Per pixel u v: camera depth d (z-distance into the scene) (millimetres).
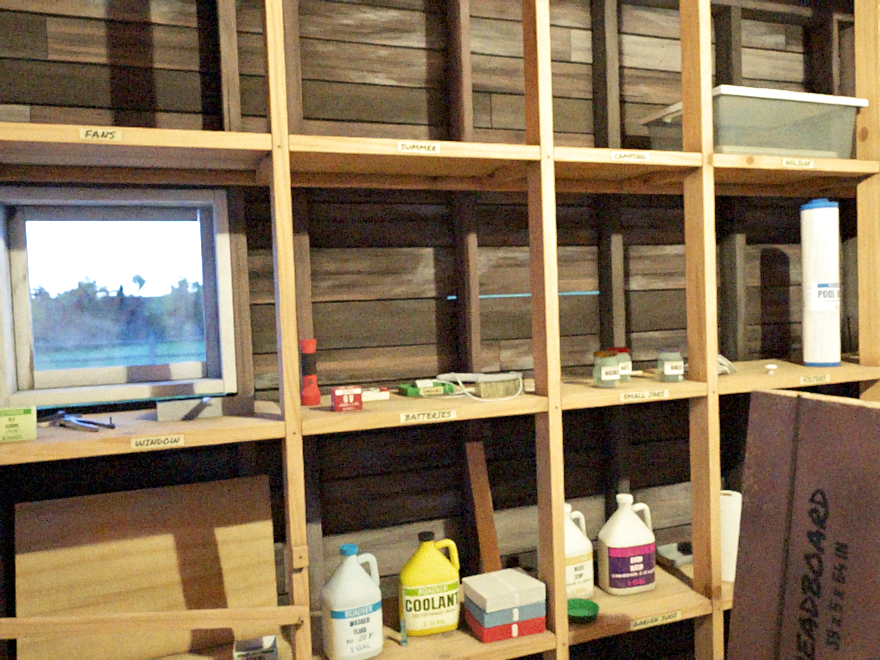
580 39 2596
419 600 2008
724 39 2749
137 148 1628
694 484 2230
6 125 1505
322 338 2299
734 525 2307
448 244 2440
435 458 2443
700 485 2204
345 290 2319
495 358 2511
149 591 1970
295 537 1735
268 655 1877
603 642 2695
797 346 2989
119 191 1991
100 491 2086
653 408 2745
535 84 1950
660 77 2720
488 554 2283
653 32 2703
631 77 2676
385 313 2369
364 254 2338
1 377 1904
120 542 1966
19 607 1864
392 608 2210
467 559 2467
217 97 2170
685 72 2177
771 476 1419
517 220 2526
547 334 1959
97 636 1911
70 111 2035
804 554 1331
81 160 1849
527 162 1970
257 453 2238
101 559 1944
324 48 2279
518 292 2535
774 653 1371
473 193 2361
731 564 2312
